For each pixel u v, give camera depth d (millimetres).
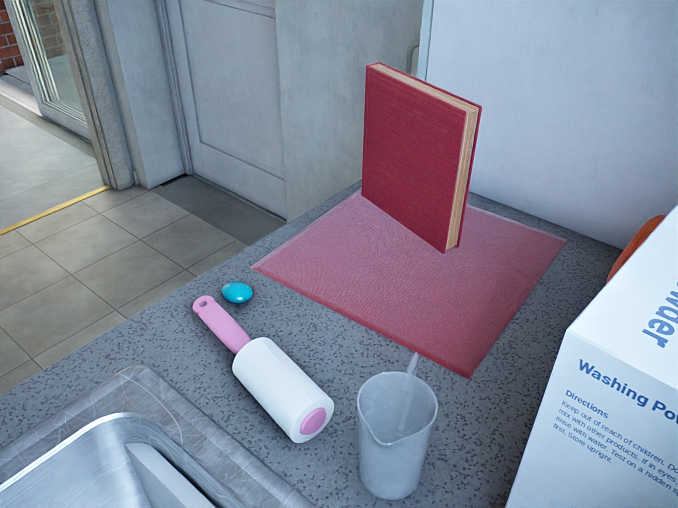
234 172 2572
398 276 741
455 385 599
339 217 852
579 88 735
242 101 2306
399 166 794
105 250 2298
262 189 2490
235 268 754
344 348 640
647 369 283
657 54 660
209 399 581
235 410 570
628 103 704
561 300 709
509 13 749
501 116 825
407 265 760
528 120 801
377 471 518
